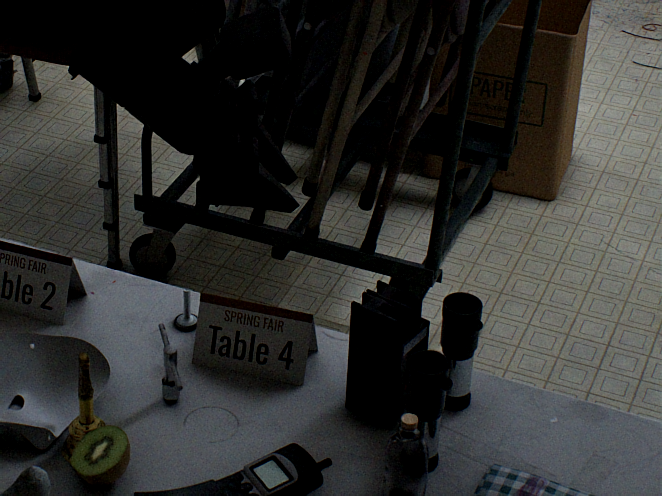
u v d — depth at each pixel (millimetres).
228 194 1214
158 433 1571
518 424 1580
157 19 1115
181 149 1201
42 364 1636
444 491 1499
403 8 2669
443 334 1561
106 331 1711
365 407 1583
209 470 1525
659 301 2987
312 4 2634
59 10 1135
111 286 1781
